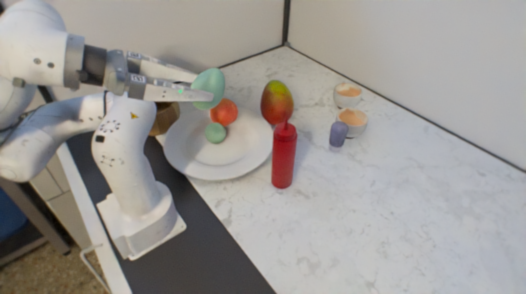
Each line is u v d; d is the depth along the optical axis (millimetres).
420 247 648
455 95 878
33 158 547
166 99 477
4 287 1326
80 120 616
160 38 1019
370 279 599
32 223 1344
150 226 608
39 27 405
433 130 932
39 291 1314
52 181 1100
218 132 828
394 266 618
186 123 900
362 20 1020
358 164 827
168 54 1068
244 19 1182
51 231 1304
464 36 799
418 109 988
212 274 607
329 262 624
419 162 833
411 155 853
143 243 623
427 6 842
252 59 1270
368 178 791
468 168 816
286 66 1226
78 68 418
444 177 793
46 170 1065
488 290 583
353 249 645
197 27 1079
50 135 589
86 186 772
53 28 423
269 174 801
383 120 969
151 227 611
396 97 1035
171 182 782
